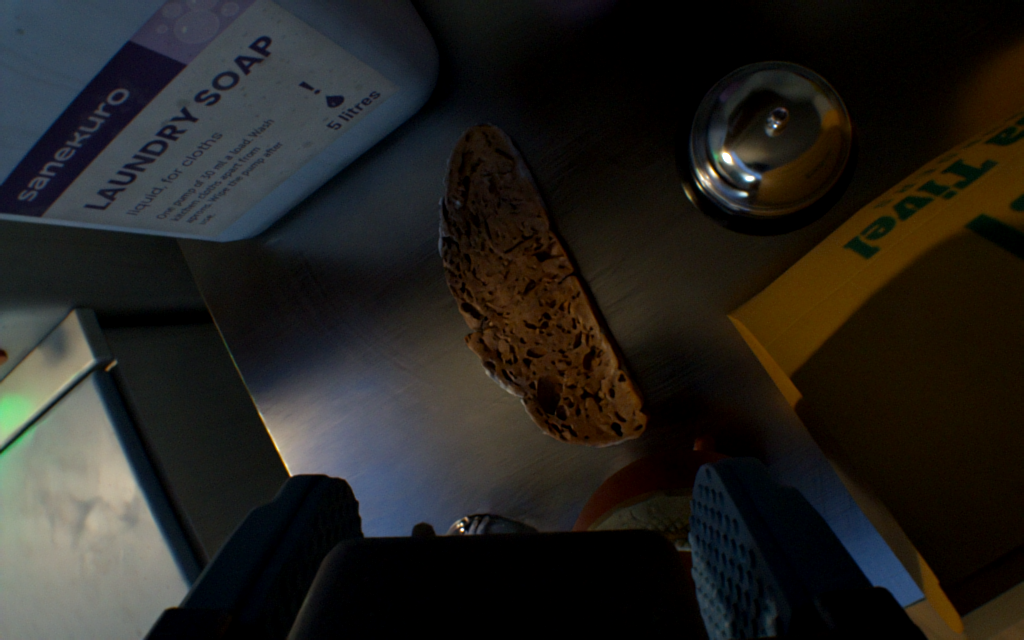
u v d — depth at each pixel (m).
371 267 0.353
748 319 0.196
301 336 0.369
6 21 0.157
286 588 0.092
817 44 0.276
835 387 0.141
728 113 0.250
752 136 0.245
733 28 0.288
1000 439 0.106
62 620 0.484
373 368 0.354
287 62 0.238
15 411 0.492
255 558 0.094
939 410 0.118
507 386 0.311
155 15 0.182
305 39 0.231
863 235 0.172
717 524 0.110
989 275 0.130
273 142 0.284
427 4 0.336
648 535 0.051
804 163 0.242
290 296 0.370
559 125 0.316
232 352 0.386
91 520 0.463
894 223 0.165
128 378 0.474
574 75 0.313
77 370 0.463
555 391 0.310
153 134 0.233
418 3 0.338
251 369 0.381
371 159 0.350
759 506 0.100
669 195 0.300
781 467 0.288
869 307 0.150
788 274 0.201
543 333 0.308
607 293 0.311
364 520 0.360
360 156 0.352
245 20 0.206
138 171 0.248
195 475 0.482
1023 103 0.249
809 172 0.243
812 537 0.090
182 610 0.081
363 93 0.286
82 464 0.463
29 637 0.502
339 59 0.254
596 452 0.316
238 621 0.082
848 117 0.253
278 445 0.377
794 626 0.078
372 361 0.354
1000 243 0.133
